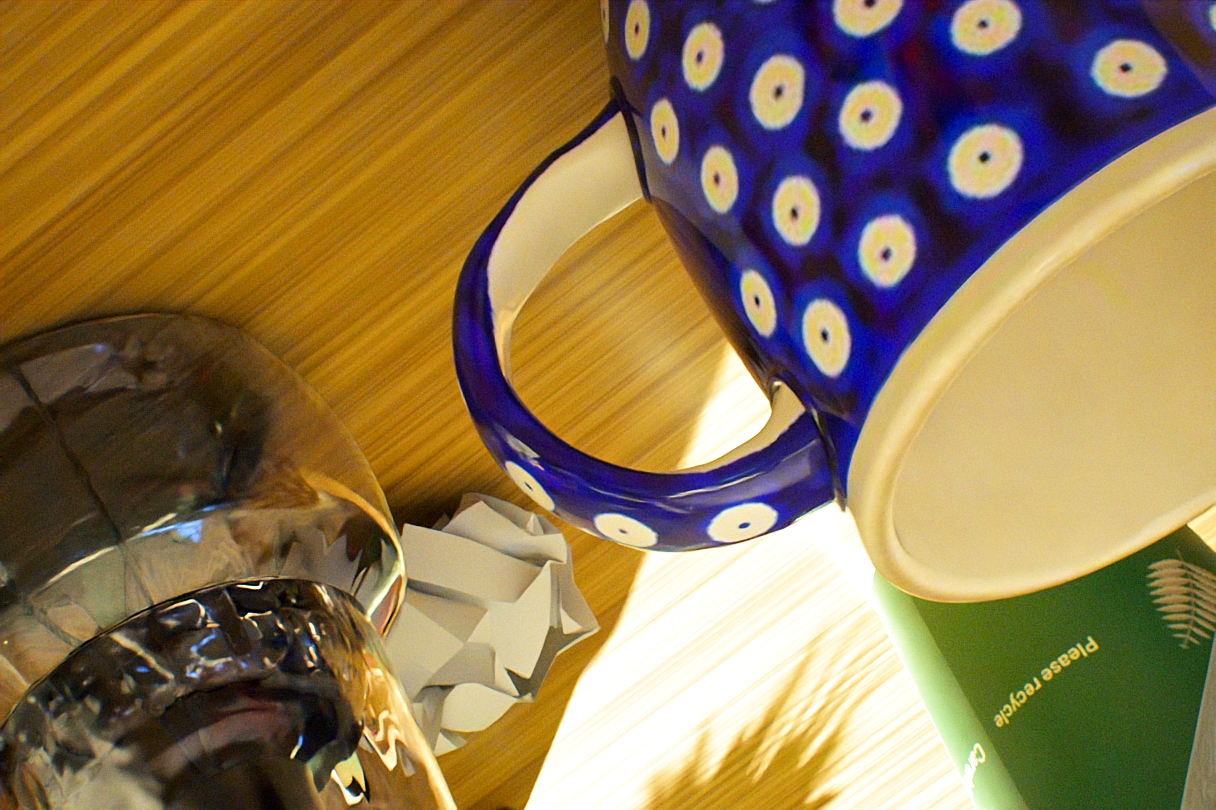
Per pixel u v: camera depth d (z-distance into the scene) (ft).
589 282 1.390
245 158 1.184
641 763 1.876
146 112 1.131
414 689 1.406
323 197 1.231
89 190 1.150
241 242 1.227
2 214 1.135
